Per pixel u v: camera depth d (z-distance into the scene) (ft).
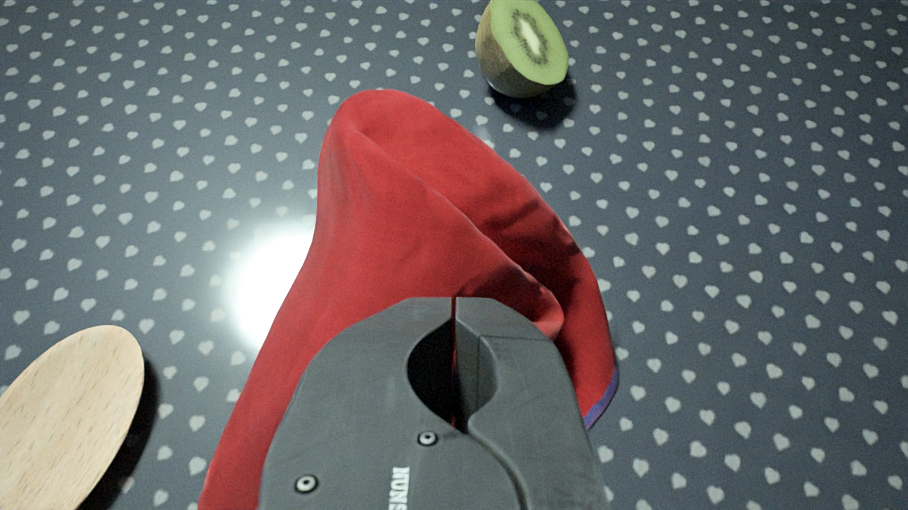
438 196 0.704
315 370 0.447
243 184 1.050
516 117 1.132
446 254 0.703
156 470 0.828
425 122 0.736
